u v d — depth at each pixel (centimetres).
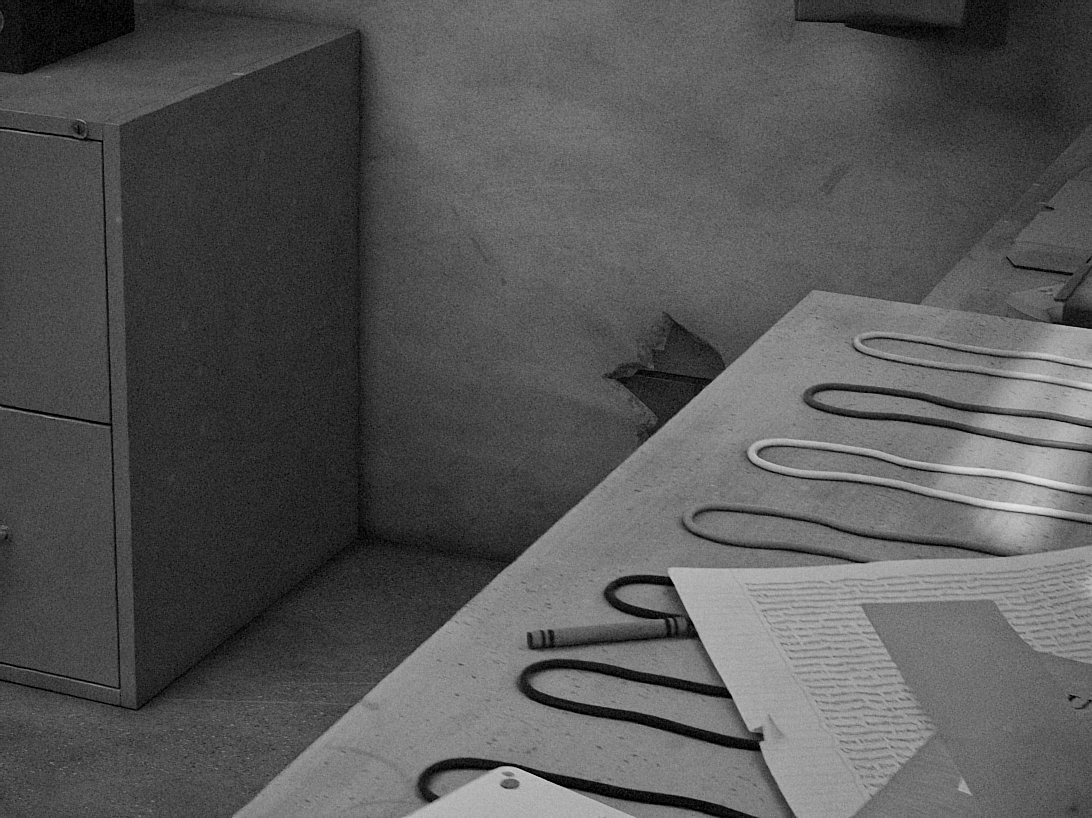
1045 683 119.1
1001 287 215.5
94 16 322.3
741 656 122.1
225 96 307.2
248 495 328.8
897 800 108.3
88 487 302.6
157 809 287.6
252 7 343.9
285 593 343.8
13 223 295.2
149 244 295.9
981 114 310.3
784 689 118.7
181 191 300.9
